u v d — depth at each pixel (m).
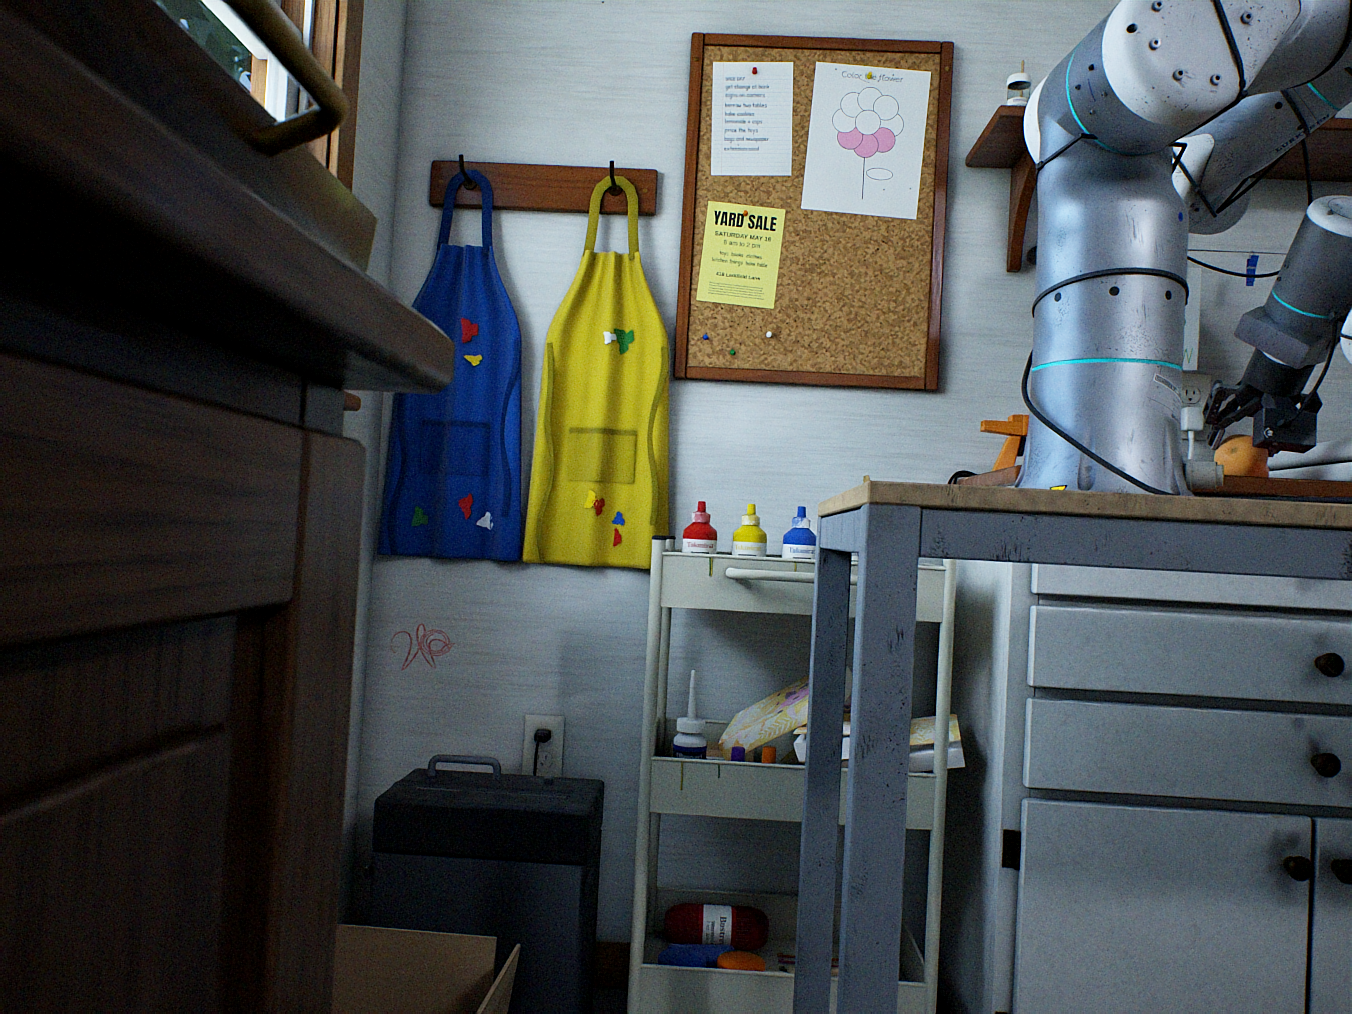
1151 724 1.358
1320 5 0.820
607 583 1.808
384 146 1.770
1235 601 1.358
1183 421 1.762
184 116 0.251
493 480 1.809
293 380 0.353
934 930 1.410
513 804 1.428
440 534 1.789
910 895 1.774
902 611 0.697
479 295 1.802
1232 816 1.350
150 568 0.234
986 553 0.697
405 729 1.813
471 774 1.585
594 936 1.565
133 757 0.241
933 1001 1.408
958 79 1.813
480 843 1.418
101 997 0.228
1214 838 1.350
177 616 0.248
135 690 0.248
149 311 0.264
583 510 1.787
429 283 1.795
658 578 1.438
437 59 1.847
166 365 0.273
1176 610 1.381
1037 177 0.952
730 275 1.804
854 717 0.709
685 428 1.812
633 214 1.798
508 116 1.839
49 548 0.198
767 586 1.435
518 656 1.810
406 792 1.460
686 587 1.439
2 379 0.183
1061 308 0.888
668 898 1.737
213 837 0.276
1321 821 1.347
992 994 1.375
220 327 0.282
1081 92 0.870
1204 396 1.778
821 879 1.109
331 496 0.339
